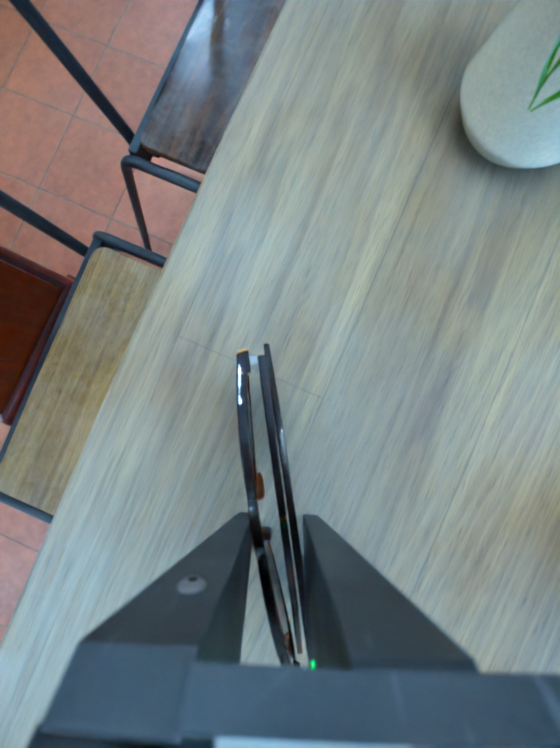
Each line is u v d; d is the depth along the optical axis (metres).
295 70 0.170
